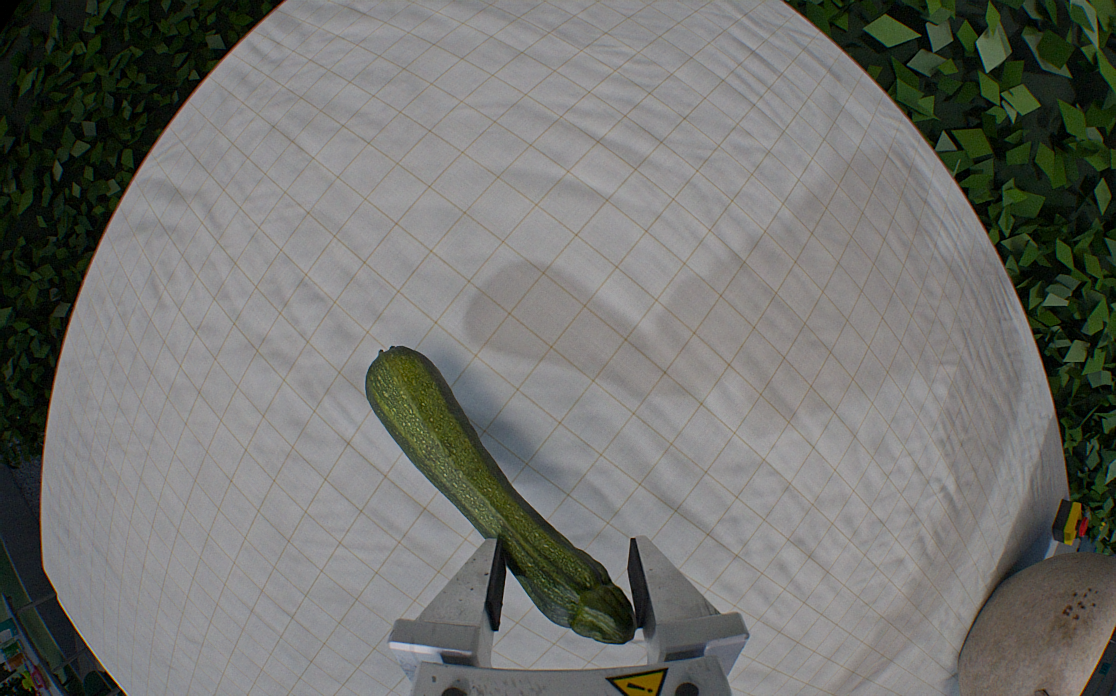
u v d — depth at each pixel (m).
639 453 0.252
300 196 0.230
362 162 0.234
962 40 0.208
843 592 0.270
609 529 0.250
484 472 0.164
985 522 0.295
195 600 0.217
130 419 0.212
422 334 0.239
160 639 0.207
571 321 0.248
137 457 0.212
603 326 0.249
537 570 0.144
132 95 0.447
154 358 0.216
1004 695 0.158
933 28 0.232
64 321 0.565
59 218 0.412
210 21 0.493
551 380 0.246
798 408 0.262
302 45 0.225
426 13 0.236
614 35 0.250
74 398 0.198
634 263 0.251
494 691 0.079
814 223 0.264
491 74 0.242
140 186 0.209
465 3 0.239
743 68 0.260
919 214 0.279
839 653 0.272
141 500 0.212
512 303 0.244
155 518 0.214
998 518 0.300
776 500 0.261
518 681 0.082
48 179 0.288
